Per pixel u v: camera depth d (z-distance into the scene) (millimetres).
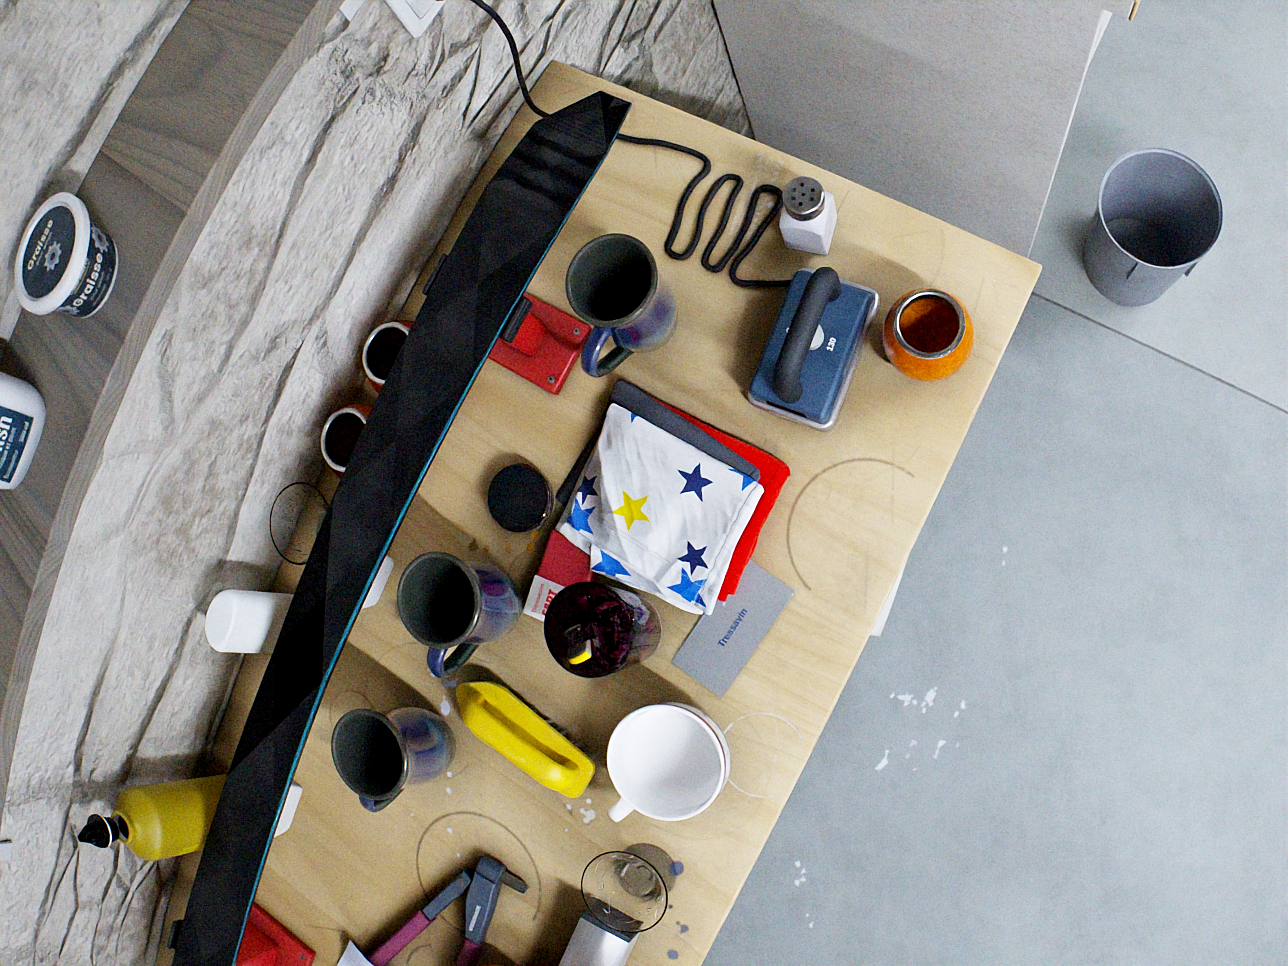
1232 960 1490
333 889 830
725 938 1526
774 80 1570
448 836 853
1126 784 1596
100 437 476
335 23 720
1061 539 1717
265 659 900
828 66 1443
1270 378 1788
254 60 527
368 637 910
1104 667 1655
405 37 822
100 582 643
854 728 1634
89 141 506
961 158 1532
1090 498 1736
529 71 1059
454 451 964
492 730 808
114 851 699
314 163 775
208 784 782
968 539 1721
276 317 803
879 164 1700
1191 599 1683
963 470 1753
